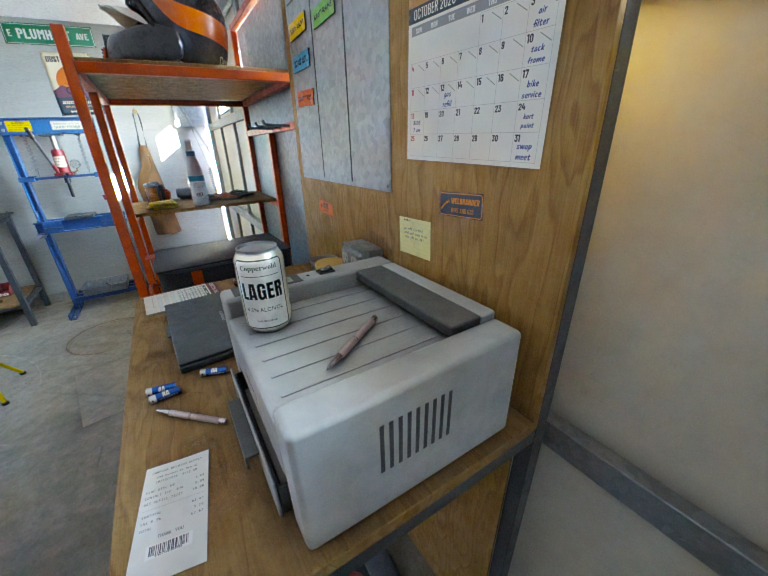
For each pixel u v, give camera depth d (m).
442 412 0.395
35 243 3.008
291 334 0.480
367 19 0.626
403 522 0.405
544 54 0.375
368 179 0.764
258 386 0.381
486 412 0.454
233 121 2.308
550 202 0.414
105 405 1.895
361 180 0.792
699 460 0.464
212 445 0.495
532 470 0.594
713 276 0.406
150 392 0.591
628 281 0.490
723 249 0.392
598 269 0.523
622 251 0.487
